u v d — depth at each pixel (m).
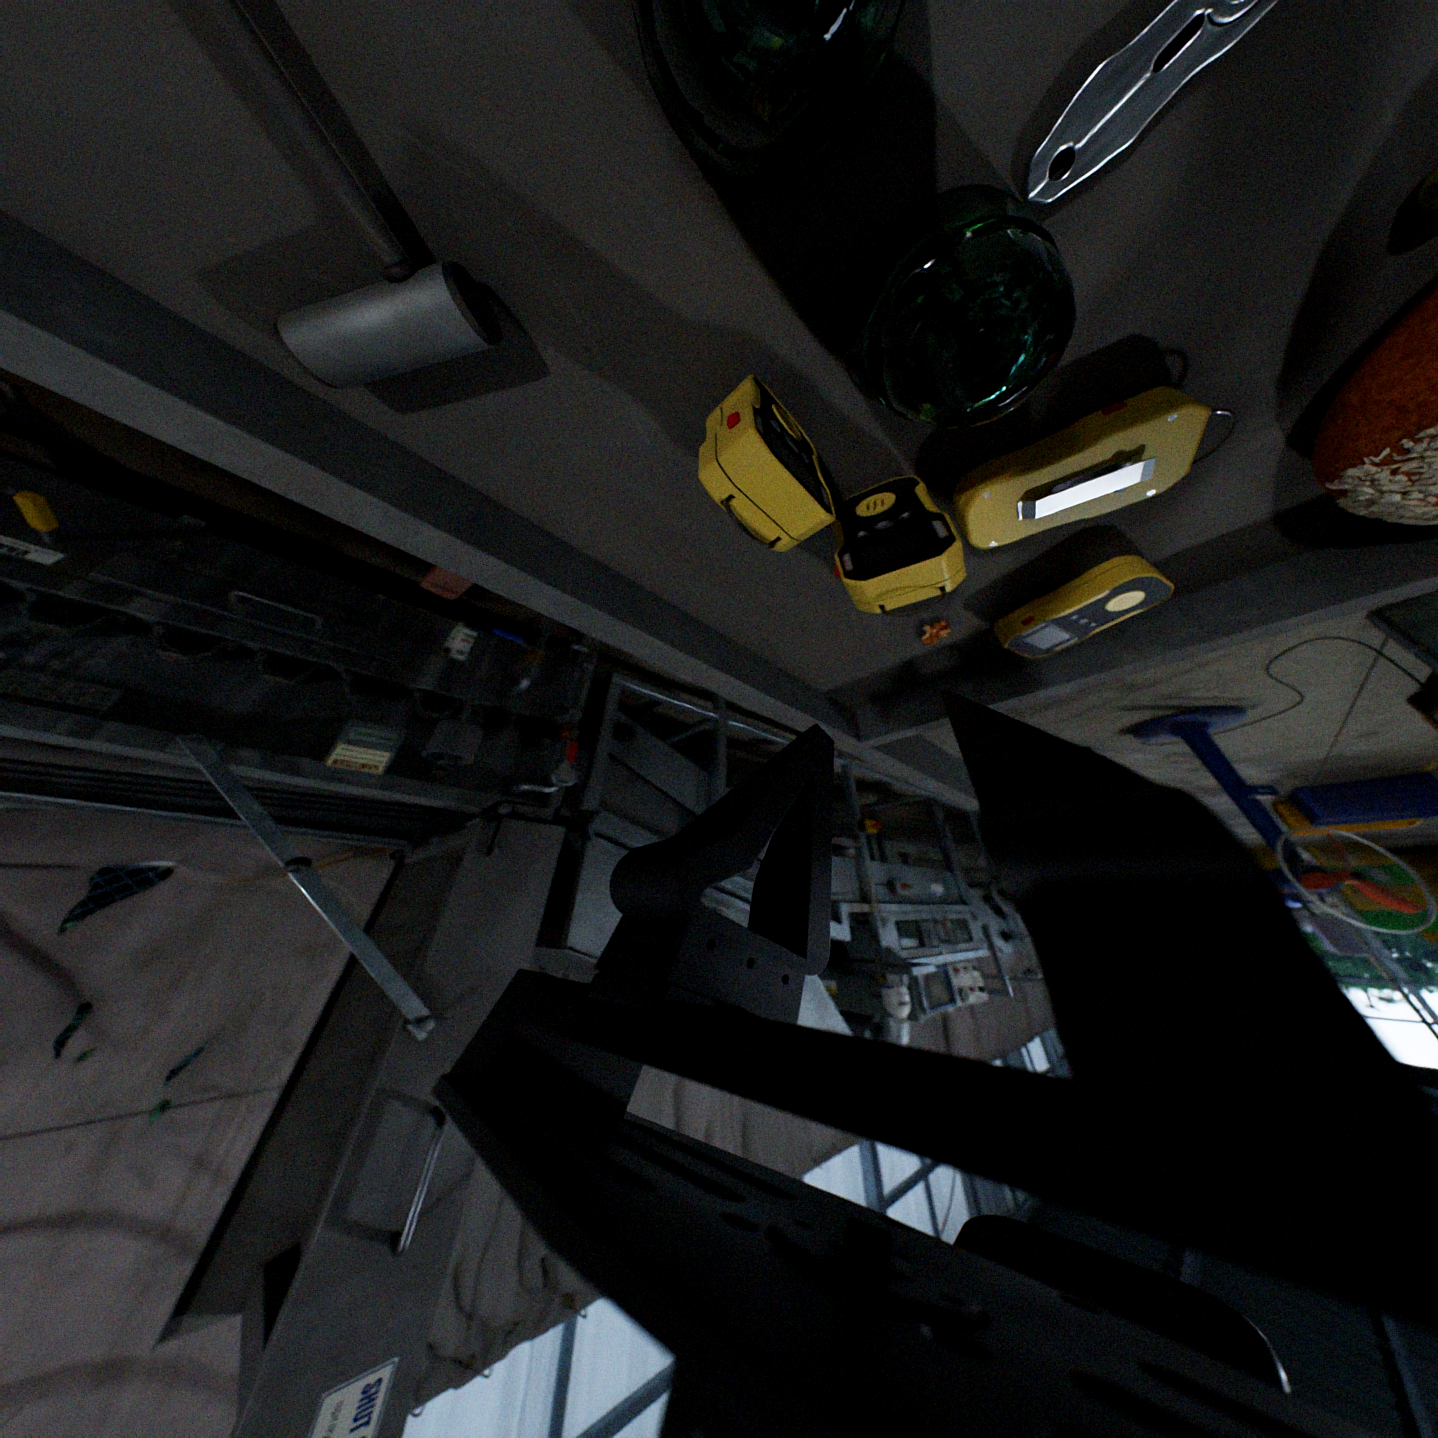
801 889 0.102
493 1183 1.673
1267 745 2.360
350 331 0.194
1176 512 0.313
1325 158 0.166
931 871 2.315
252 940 1.554
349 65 0.147
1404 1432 2.600
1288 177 0.170
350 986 1.248
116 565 0.721
